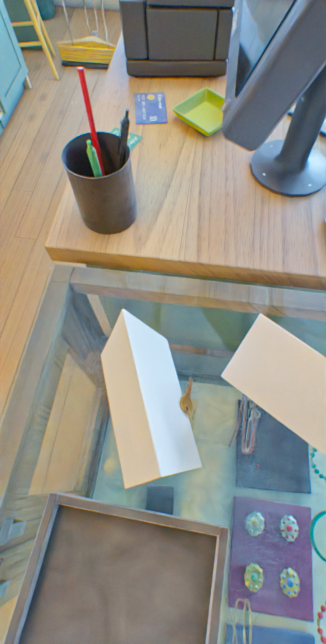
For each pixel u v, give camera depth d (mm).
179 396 364
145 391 284
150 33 556
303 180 503
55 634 282
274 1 265
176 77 623
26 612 285
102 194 401
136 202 469
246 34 312
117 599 292
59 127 1952
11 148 1872
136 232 470
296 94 266
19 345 1382
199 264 452
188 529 302
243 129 297
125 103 589
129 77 621
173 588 295
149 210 487
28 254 1573
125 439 325
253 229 474
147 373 304
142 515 306
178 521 305
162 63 596
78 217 480
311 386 315
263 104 276
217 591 283
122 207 432
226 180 514
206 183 511
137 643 280
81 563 302
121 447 338
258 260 452
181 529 314
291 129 459
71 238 464
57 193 1735
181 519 306
